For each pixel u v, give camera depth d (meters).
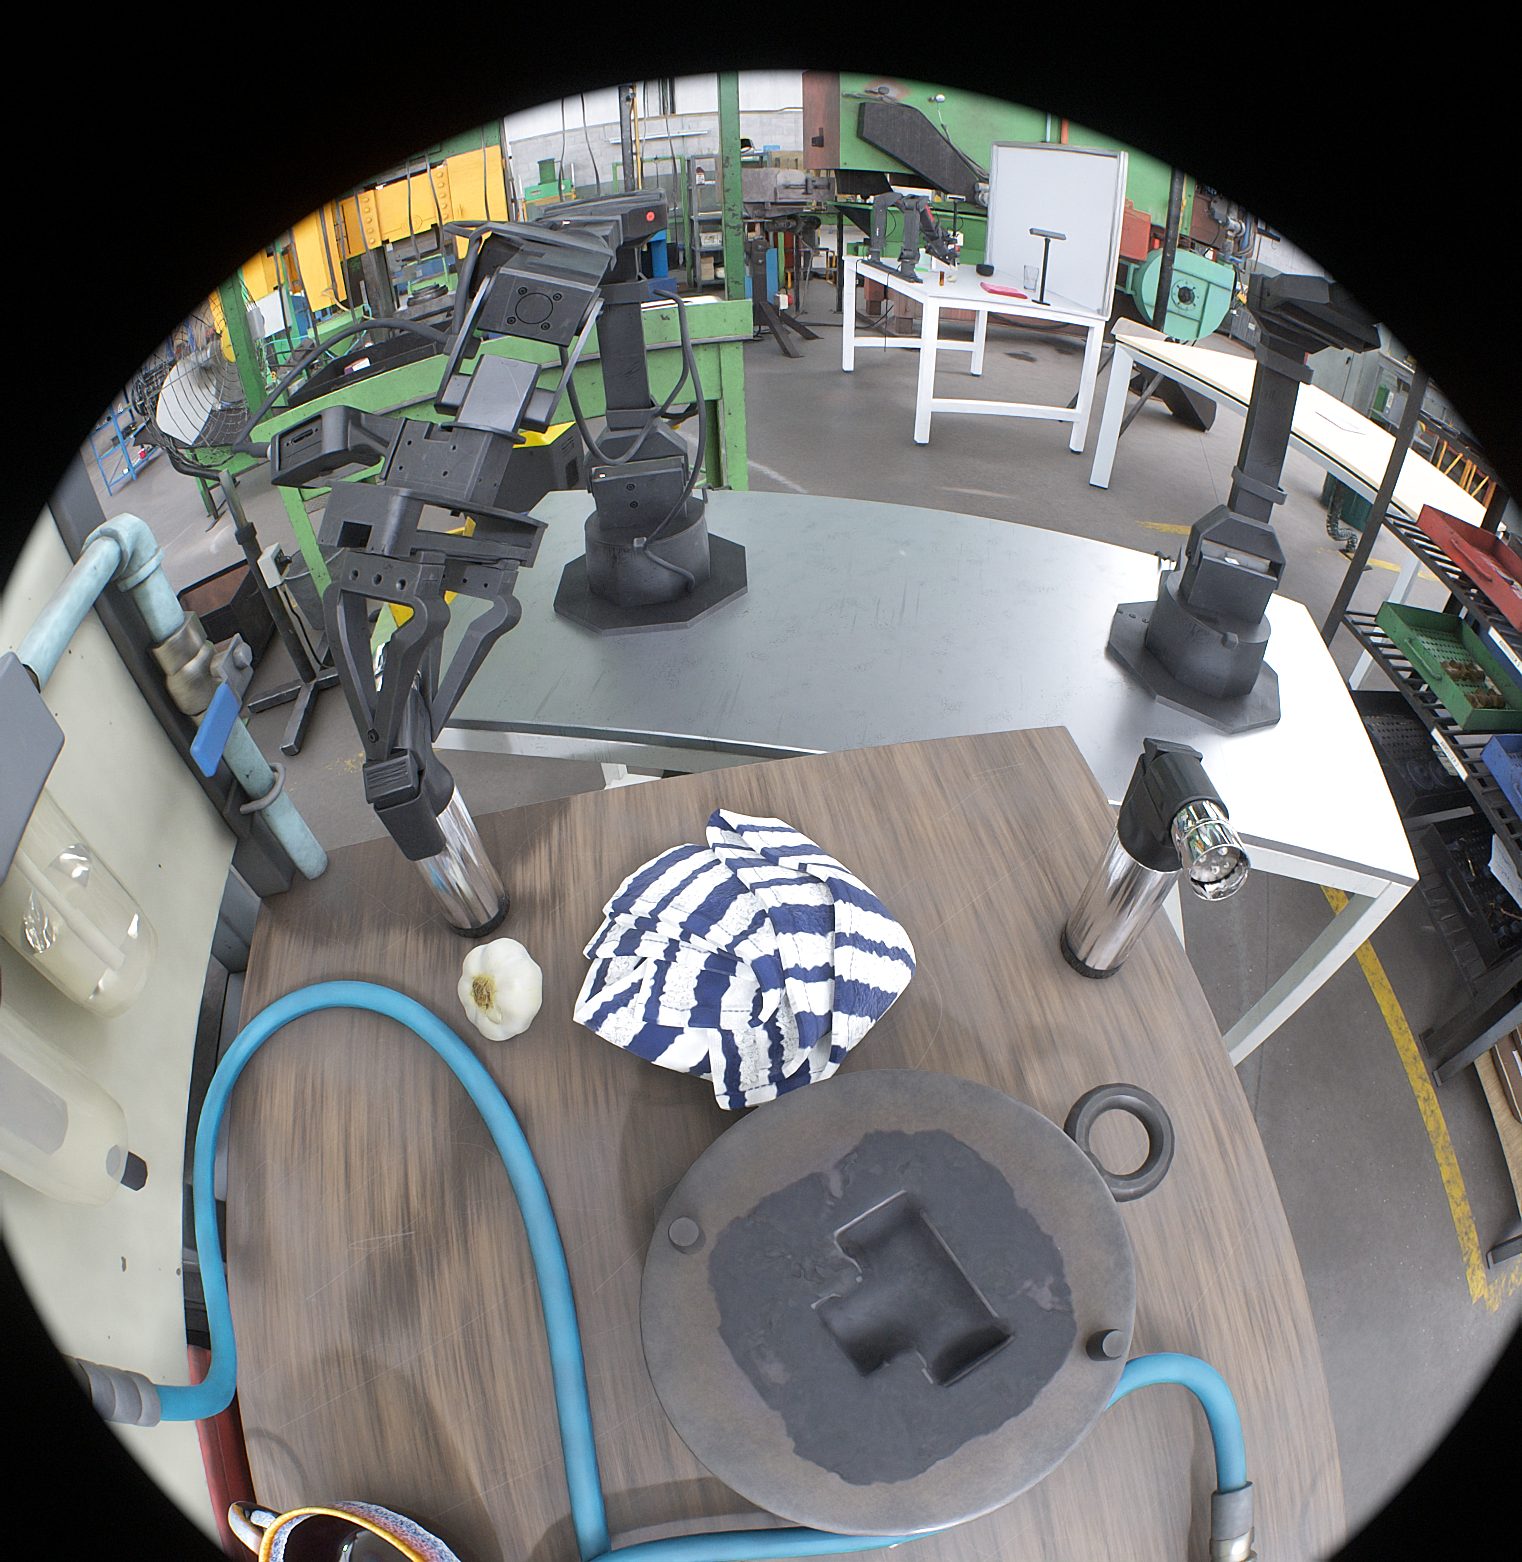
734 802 0.451
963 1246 0.249
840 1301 0.245
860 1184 0.263
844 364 3.323
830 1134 0.274
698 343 1.157
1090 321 2.202
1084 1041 0.365
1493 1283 0.918
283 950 0.399
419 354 1.105
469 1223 0.318
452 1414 0.266
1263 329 0.384
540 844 0.437
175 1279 0.227
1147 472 2.765
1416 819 1.636
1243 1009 1.345
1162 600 0.650
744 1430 0.214
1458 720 1.084
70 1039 0.199
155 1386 0.149
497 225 0.220
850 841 0.434
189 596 1.984
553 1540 0.235
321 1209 0.316
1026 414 2.615
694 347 1.175
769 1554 0.216
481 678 0.687
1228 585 0.594
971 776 0.461
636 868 0.426
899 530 0.825
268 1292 0.288
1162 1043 0.362
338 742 1.805
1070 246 2.131
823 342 3.806
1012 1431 0.210
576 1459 0.248
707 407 1.714
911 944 0.398
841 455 2.655
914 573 0.770
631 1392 0.278
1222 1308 0.284
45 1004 0.185
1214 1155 0.327
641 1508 0.247
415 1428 0.259
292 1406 0.255
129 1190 0.215
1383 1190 1.101
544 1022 0.376
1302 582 2.320
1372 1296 0.984
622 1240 0.317
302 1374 0.266
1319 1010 1.333
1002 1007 0.377
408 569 0.237
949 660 0.685
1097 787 0.457
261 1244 0.302
